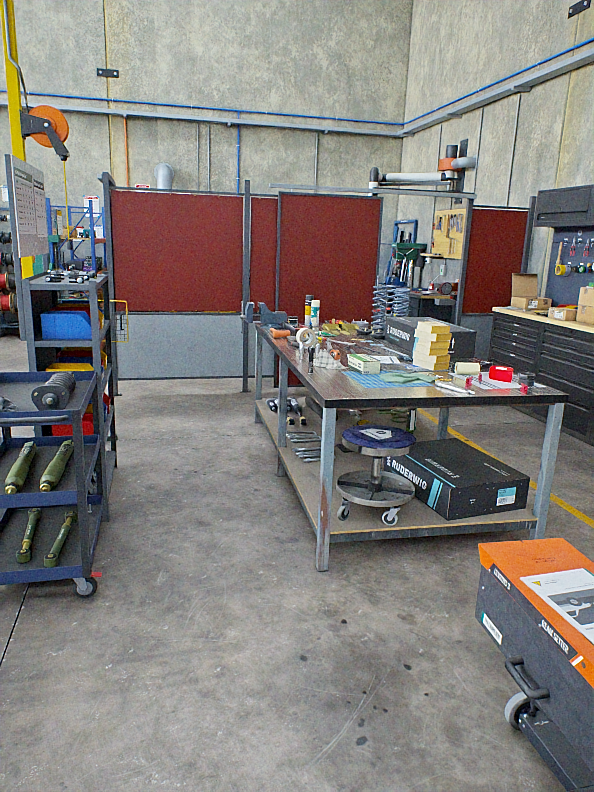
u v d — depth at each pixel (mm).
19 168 2797
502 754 1810
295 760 1765
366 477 3065
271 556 2898
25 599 2494
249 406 5487
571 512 3495
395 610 2504
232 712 1936
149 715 1912
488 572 1656
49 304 3490
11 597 2505
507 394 2739
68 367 3132
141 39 8318
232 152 8975
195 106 8667
